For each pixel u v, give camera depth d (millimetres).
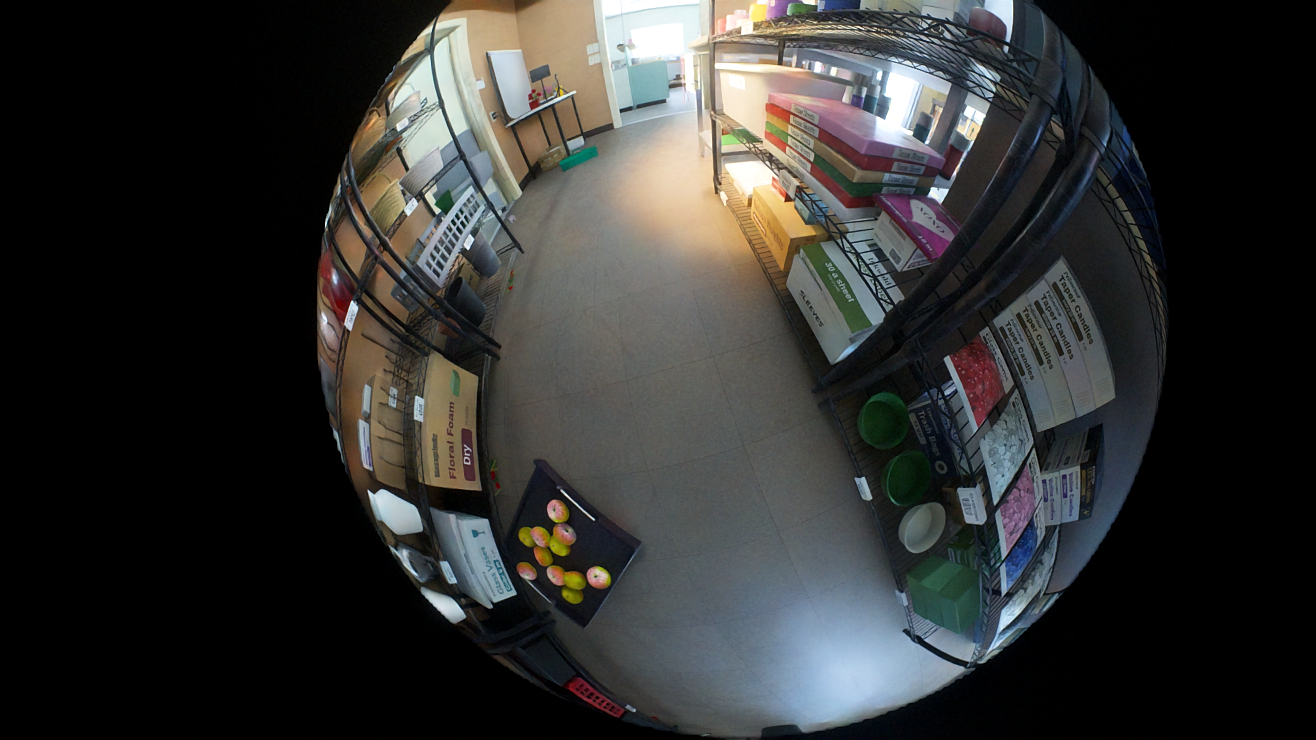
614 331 825
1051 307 166
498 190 1259
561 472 539
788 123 429
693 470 602
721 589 386
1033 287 204
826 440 655
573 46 1075
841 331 563
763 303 905
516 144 1299
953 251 196
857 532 482
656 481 574
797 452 637
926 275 248
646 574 393
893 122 3544
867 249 659
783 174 492
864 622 252
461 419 402
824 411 703
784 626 289
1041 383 187
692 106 2746
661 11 2478
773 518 528
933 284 241
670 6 2390
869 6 101
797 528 508
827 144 355
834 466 609
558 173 1643
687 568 424
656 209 1205
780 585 395
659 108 2818
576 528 434
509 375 688
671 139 1841
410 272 242
